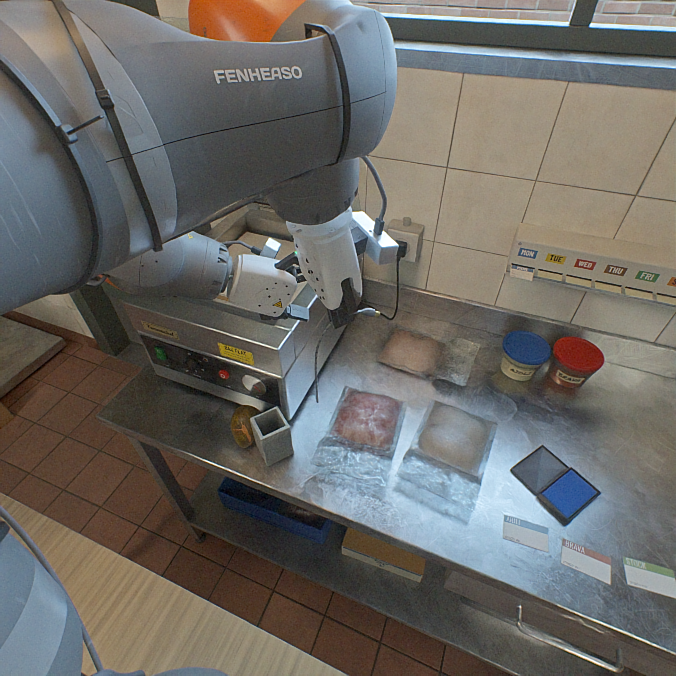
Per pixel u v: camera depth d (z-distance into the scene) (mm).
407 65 906
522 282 1135
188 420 1038
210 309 923
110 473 1881
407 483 919
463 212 1071
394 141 1021
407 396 1089
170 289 647
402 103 959
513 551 818
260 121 256
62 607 245
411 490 907
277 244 750
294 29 294
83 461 1925
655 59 799
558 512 860
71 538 810
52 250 193
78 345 2461
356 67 288
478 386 1112
